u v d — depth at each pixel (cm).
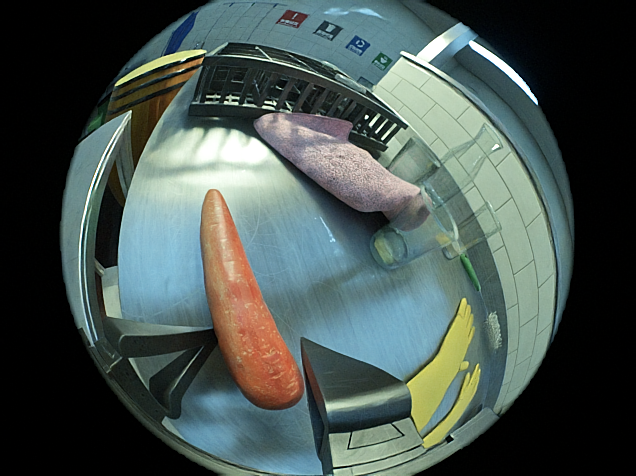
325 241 18.3
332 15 85.4
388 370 14.2
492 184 34.5
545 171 65.5
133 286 7.8
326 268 16.8
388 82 55.9
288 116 23.5
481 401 17.5
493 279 34.6
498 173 31.8
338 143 22.6
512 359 18.9
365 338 15.0
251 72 15.4
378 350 14.9
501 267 33.6
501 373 19.9
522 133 92.6
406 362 15.5
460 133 39.6
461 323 22.7
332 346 13.3
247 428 6.6
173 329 6.1
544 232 17.4
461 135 39.5
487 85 110.8
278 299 13.3
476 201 40.3
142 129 33.1
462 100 33.9
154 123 36.4
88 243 6.8
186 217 12.5
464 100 33.2
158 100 30.3
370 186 19.1
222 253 9.7
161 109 34.8
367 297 17.4
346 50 149.9
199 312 10.0
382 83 58.5
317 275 16.0
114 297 34.2
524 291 24.2
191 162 14.8
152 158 12.5
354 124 29.6
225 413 6.7
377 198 18.9
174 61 21.0
